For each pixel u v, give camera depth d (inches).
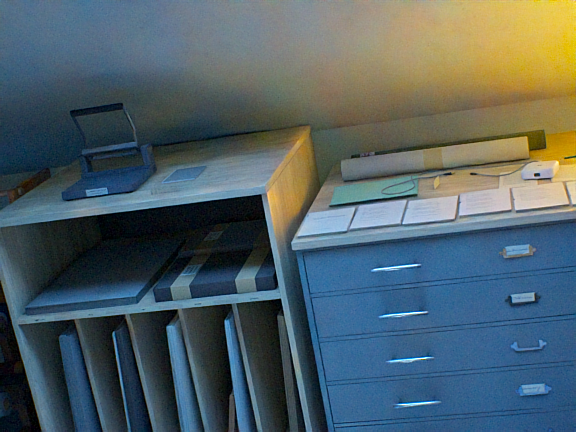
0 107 133.67
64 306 123.57
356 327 114.87
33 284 129.60
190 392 125.67
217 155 132.64
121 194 120.82
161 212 149.52
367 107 139.06
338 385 117.54
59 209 119.21
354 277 113.08
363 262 112.34
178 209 148.84
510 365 112.66
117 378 135.11
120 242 149.74
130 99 133.15
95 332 130.03
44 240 134.04
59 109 135.19
